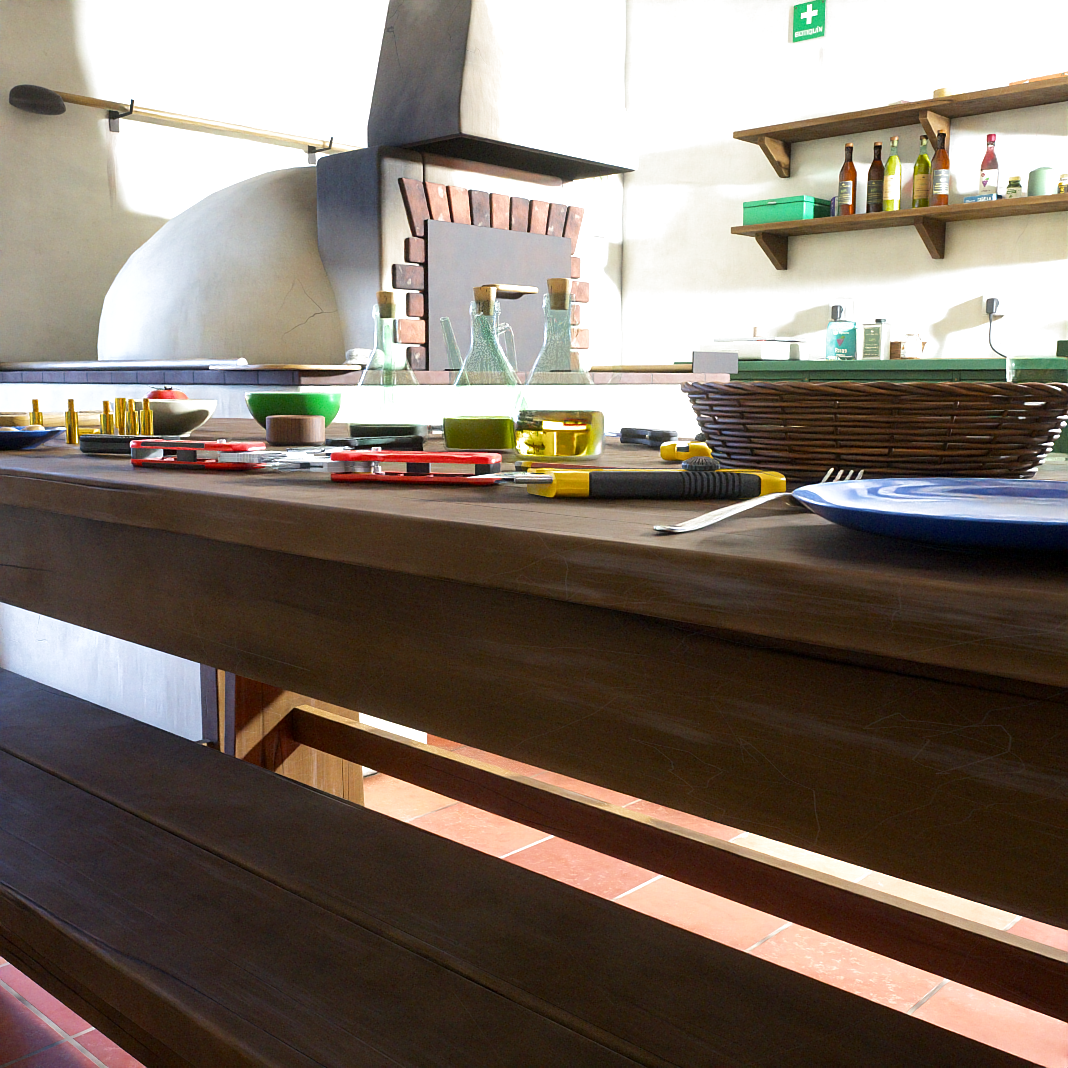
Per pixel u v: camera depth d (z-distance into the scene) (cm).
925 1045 68.1
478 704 69.6
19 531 111.0
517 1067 65.8
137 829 100.4
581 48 281.1
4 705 138.3
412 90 261.9
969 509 59.2
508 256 288.0
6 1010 155.9
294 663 82.1
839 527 58.3
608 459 107.3
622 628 61.5
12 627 325.1
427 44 262.5
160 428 143.7
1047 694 46.8
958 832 49.9
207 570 88.8
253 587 84.8
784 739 55.3
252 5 379.8
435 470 93.9
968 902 188.8
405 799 234.4
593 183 506.2
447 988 74.3
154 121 358.8
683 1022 70.5
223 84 374.7
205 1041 70.4
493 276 284.9
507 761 257.9
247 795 108.7
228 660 88.0
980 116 413.5
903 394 76.3
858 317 452.3
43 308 339.4
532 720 66.6
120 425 138.7
